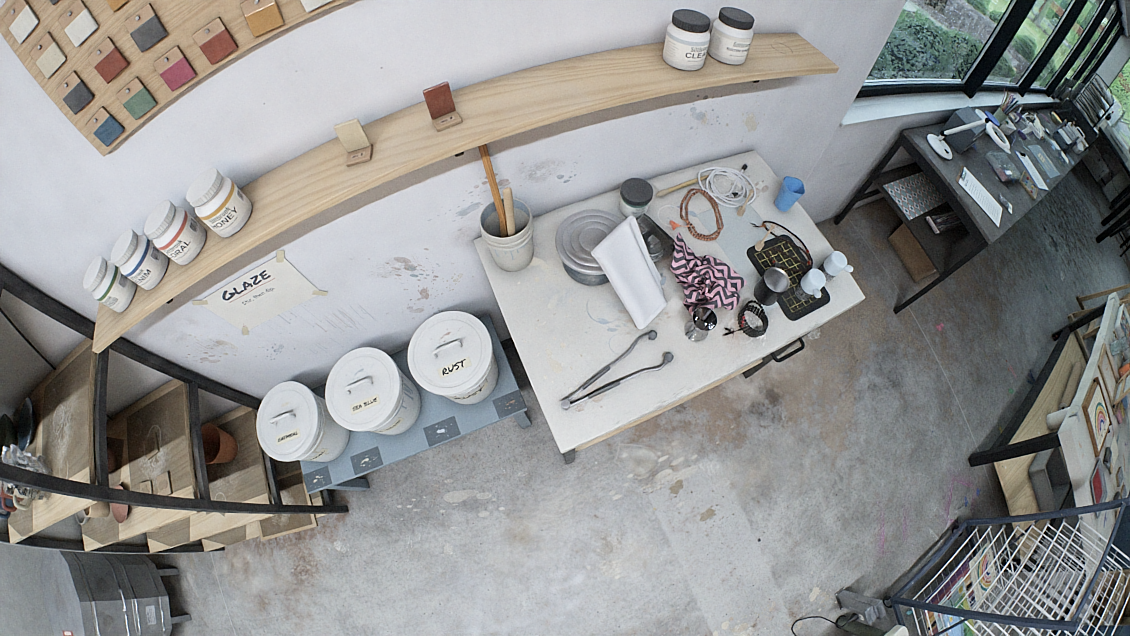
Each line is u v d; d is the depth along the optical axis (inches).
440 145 23.73
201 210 19.20
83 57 8.42
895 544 56.71
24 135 8.15
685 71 26.43
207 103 17.16
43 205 12.52
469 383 44.47
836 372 70.23
